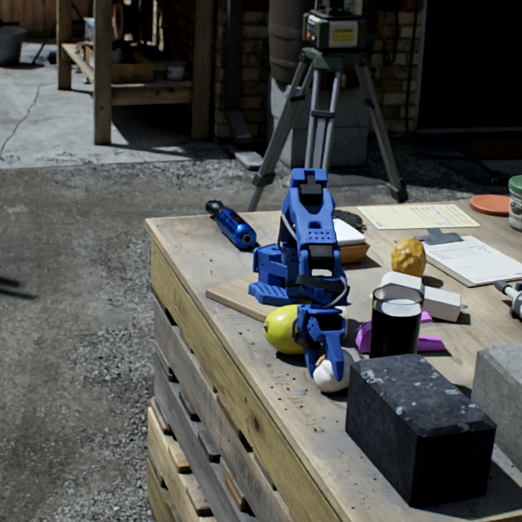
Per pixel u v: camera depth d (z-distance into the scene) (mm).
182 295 1947
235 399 1665
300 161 5395
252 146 5785
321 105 5328
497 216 2280
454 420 1231
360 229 2149
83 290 3825
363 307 1792
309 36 3584
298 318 1521
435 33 6063
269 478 1572
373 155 5718
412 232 2158
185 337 1947
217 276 1895
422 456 1212
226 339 1657
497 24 6151
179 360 2047
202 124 5820
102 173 5184
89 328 3529
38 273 3959
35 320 3568
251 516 1715
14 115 6247
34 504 2559
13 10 8686
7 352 3331
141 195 4888
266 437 1527
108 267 4049
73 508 2558
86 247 4234
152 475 2302
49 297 3754
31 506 2551
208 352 1800
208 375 1810
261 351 1620
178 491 2075
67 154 5495
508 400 1343
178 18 6423
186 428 2021
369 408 1325
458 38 6109
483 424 1232
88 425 2936
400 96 6031
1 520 2486
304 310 1488
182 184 5077
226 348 1660
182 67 5804
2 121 6103
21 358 3298
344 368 1476
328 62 3528
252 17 5629
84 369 3250
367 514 1223
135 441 2862
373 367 1353
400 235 2138
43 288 3828
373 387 1311
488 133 6277
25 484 2639
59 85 6921
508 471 1319
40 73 7430
